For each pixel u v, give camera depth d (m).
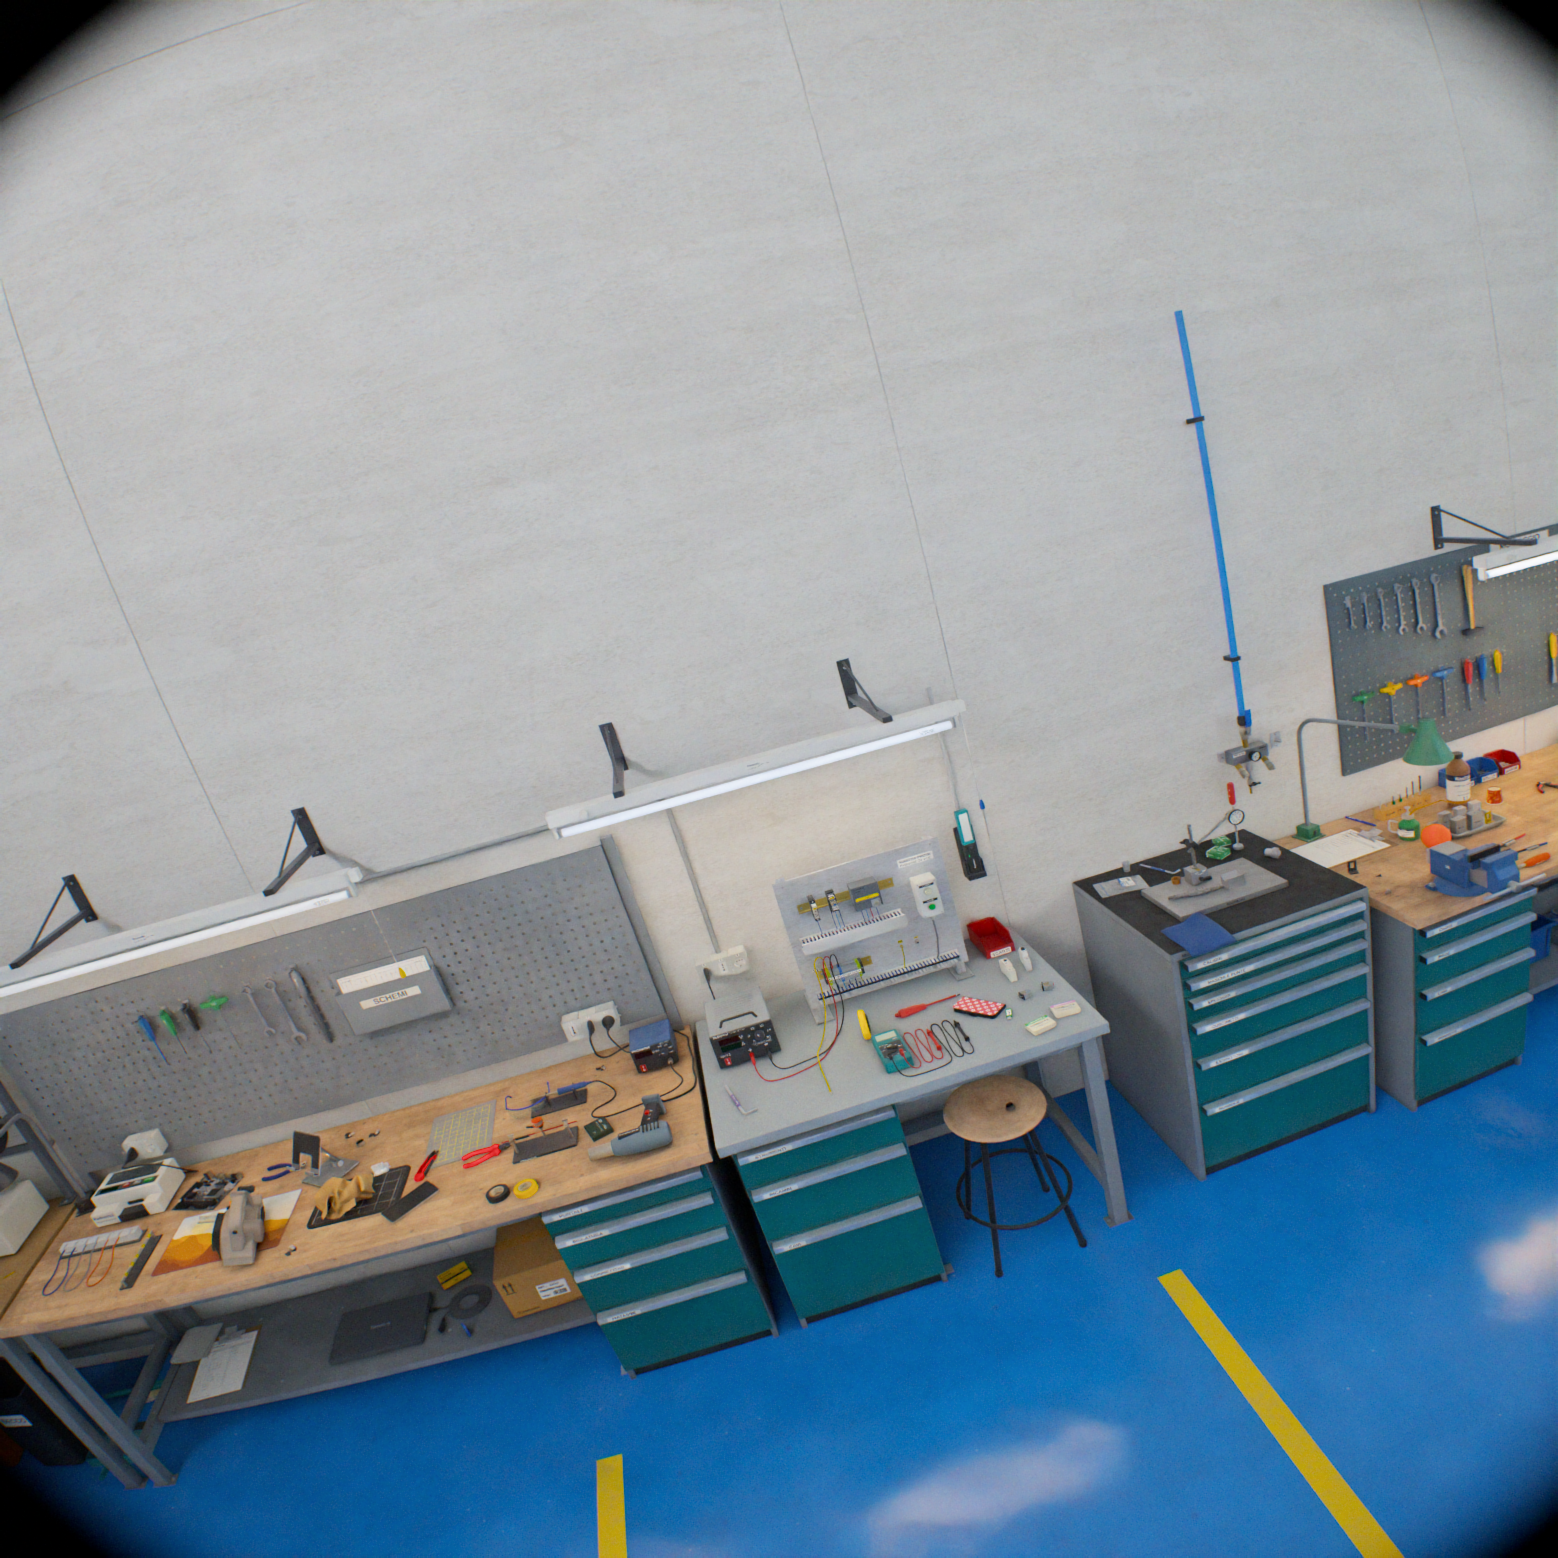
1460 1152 2.918
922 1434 2.483
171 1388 2.945
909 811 3.291
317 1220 2.677
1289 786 3.559
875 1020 3.065
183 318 2.451
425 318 2.581
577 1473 2.578
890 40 2.580
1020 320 2.890
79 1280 2.576
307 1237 2.609
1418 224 3.028
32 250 2.305
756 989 3.189
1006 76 2.666
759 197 2.652
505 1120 3.003
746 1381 2.795
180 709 2.749
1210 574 3.251
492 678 2.903
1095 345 2.954
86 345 2.416
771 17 2.505
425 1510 2.523
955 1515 2.225
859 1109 2.673
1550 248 3.143
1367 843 3.368
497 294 2.600
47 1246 2.790
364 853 2.979
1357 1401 2.223
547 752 2.998
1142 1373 2.497
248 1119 3.156
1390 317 3.107
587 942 3.126
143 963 2.937
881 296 2.796
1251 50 2.758
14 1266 2.690
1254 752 3.368
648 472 2.819
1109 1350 2.600
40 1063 2.886
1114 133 2.770
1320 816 3.626
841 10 2.530
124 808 2.794
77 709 2.687
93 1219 2.822
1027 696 3.252
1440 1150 2.954
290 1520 2.530
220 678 2.748
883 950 3.121
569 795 3.051
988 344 2.894
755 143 2.605
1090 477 3.075
